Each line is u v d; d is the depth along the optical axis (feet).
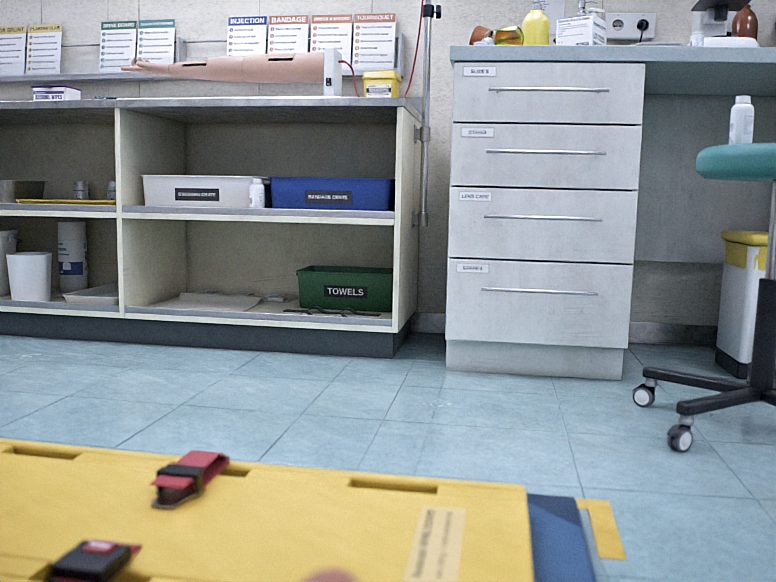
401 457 4.382
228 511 3.026
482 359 6.559
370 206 6.982
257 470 3.500
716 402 4.622
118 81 8.650
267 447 4.497
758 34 7.455
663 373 5.391
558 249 6.116
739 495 3.867
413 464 4.271
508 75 5.989
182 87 8.532
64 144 8.802
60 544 2.680
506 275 6.215
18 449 3.734
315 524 2.929
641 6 7.606
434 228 8.282
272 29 8.175
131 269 7.402
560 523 3.300
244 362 6.757
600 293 6.109
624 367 6.887
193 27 8.413
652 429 5.005
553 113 5.973
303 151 8.337
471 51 6.001
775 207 4.750
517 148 6.058
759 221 7.524
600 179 5.984
